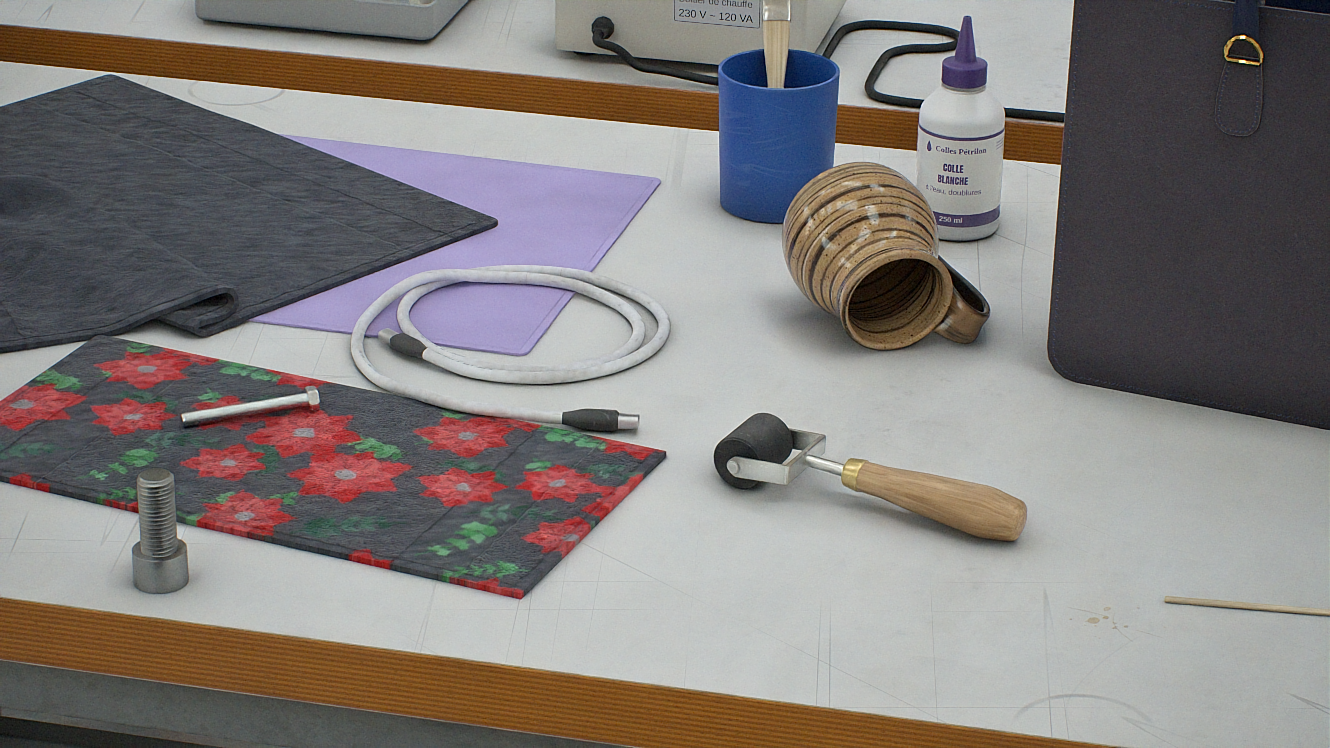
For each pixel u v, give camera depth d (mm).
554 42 2639
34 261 2189
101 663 1804
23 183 2281
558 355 2097
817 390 2055
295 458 1951
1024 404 2041
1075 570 1846
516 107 2584
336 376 2065
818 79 2323
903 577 1836
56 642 1805
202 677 1791
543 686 1742
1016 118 2496
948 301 2100
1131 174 2004
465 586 1819
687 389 2054
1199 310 2016
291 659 1773
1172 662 1754
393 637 1768
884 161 2411
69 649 1805
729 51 2566
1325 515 1911
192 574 1828
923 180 2268
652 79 2564
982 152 2247
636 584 1825
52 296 2159
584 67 2586
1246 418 2027
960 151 2243
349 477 1929
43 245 2202
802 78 2332
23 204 2272
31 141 2415
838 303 2089
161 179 2345
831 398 2045
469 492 1914
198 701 1817
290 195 2321
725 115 2287
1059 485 1941
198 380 2047
